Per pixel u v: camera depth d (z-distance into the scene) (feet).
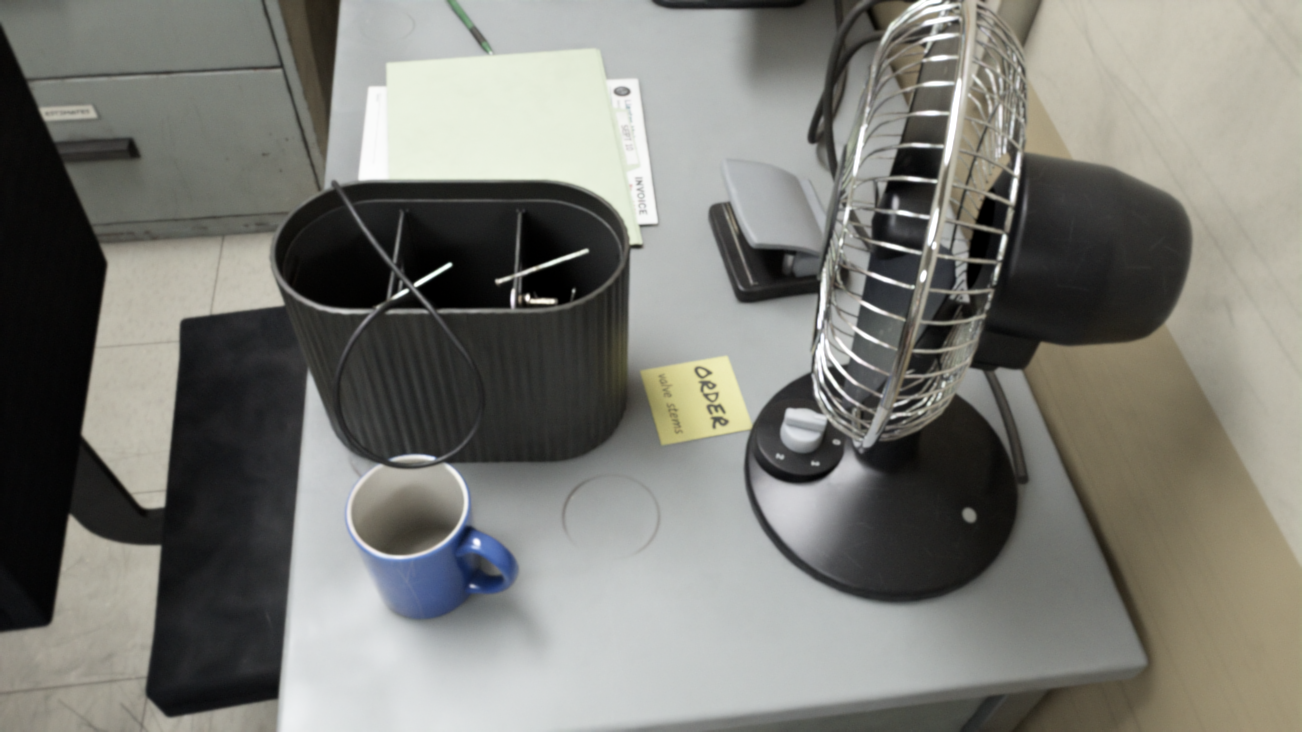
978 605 2.445
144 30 5.258
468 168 3.270
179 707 3.163
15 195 2.826
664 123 3.471
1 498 2.551
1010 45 1.689
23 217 2.867
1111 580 2.499
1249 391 2.048
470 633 2.357
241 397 3.749
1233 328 2.079
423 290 2.669
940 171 1.538
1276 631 2.028
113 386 5.695
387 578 2.200
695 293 3.012
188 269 6.237
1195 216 2.169
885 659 2.355
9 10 5.080
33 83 5.413
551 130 3.396
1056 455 2.714
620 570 2.466
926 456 2.548
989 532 2.497
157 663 3.142
